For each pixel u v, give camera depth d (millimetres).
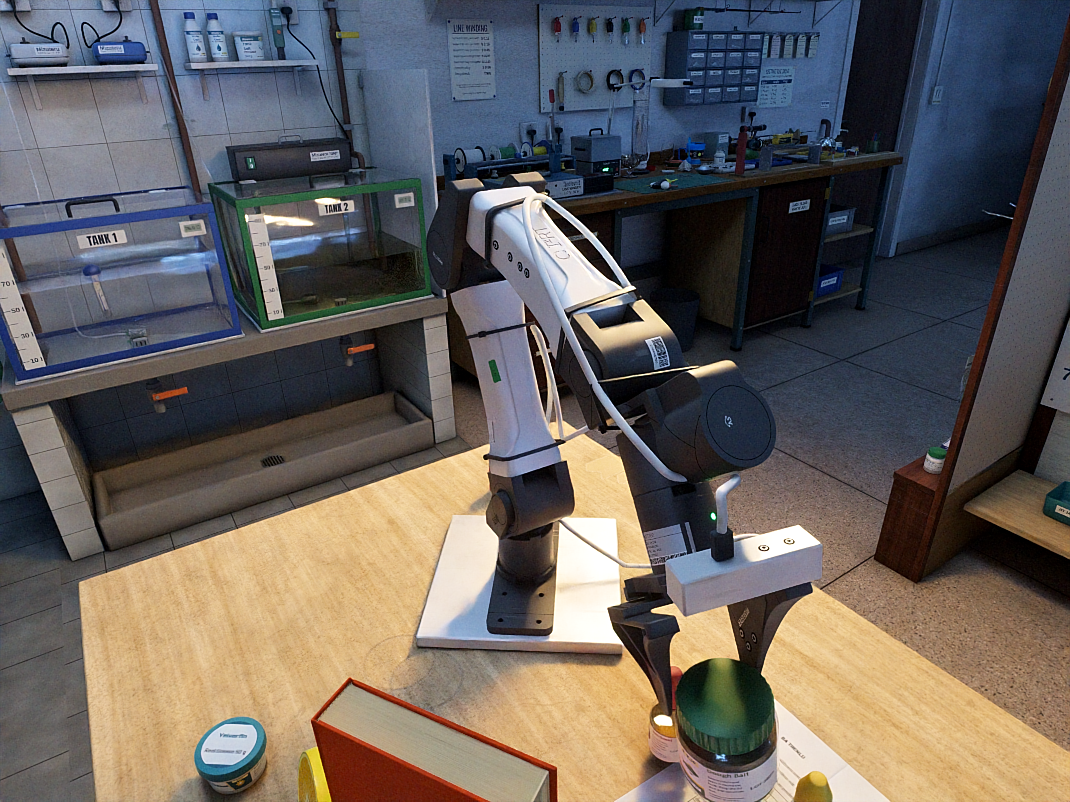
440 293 2568
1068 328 1894
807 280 3748
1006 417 1925
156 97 2322
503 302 677
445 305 2579
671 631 422
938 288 4533
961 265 5015
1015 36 5141
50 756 1554
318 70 2481
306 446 2748
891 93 4726
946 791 557
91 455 2623
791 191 3402
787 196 3399
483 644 703
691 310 3517
